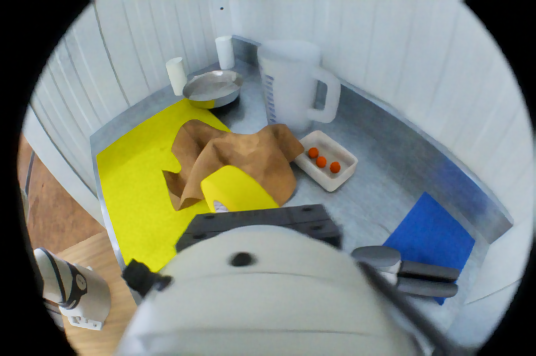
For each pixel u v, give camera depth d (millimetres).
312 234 101
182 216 373
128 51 481
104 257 502
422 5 222
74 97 435
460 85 261
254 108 531
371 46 360
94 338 360
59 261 311
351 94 445
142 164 444
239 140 342
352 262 70
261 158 356
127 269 57
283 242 64
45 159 442
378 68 381
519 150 208
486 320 380
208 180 192
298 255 58
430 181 393
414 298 282
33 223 1334
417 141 375
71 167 545
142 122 535
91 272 443
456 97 281
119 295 446
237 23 618
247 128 492
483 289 376
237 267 51
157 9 448
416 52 294
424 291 260
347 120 499
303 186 404
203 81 577
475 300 416
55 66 325
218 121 504
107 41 410
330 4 359
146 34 483
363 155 440
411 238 336
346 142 460
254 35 606
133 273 56
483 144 275
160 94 607
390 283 66
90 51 389
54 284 263
